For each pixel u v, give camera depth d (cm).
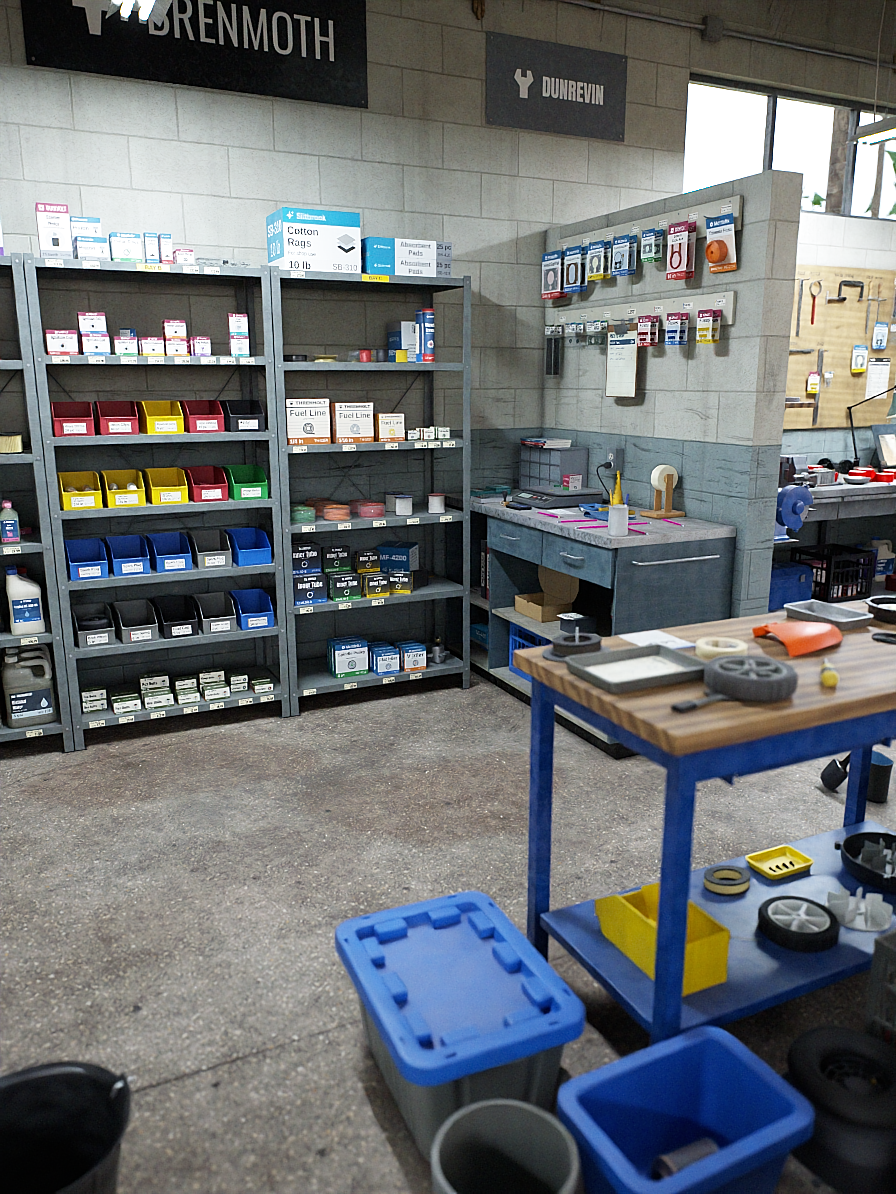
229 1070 202.0
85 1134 168.1
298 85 399.2
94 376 389.3
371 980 188.5
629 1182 147.8
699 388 376.1
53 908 263.8
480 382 467.4
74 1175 169.1
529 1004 185.3
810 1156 175.8
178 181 387.3
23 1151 166.4
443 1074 165.8
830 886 237.4
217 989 228.8
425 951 202.5
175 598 405.3
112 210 378.9
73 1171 169.0
